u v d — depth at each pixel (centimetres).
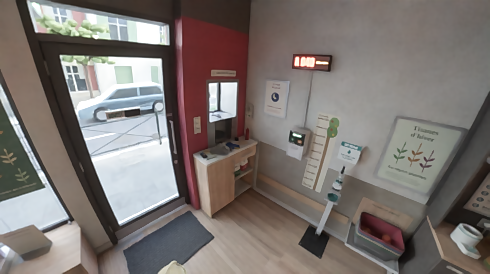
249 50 205.7
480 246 79.6
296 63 159.6
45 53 83.2
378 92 121.2
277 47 177.4
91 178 121.4
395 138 118.0
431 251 88.9
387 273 131.5
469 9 74.3
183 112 163.4
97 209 129.0
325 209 165.3
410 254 110.1
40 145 91.3
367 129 133.5
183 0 125.8
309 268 142.7
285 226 194.1
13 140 84.9
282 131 200.5
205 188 184.8
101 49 106.2
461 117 87.7
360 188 147.3
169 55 150.4
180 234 171.5
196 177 195.1
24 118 82.5
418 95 102.4
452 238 85.4
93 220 128.0
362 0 111.5
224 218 202.3
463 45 79.9
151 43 132.9
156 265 135.2
